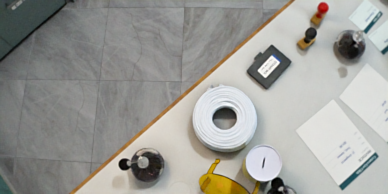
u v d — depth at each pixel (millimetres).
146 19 2149
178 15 2143
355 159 976
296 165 984
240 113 978
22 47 2157
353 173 966
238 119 975
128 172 1007
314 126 1007
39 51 2141
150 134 1031
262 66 1046
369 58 1050
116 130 1987
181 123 1034
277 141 1004
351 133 995
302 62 1059
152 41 2109
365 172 965
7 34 1976
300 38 1079
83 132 1995
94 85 2062
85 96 2048
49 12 2107
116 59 2094
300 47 1064
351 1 1102
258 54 1057
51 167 1955
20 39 2093
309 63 1057
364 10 1091
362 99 1018
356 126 1000
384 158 971
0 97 2081
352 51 967
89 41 2135
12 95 2079
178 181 993
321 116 1013
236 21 2111
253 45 1081
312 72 1049
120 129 1987
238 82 1055
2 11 1816
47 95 2064
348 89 1028
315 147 992
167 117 1041
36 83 2088
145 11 2163
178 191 986
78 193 999
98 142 1976
